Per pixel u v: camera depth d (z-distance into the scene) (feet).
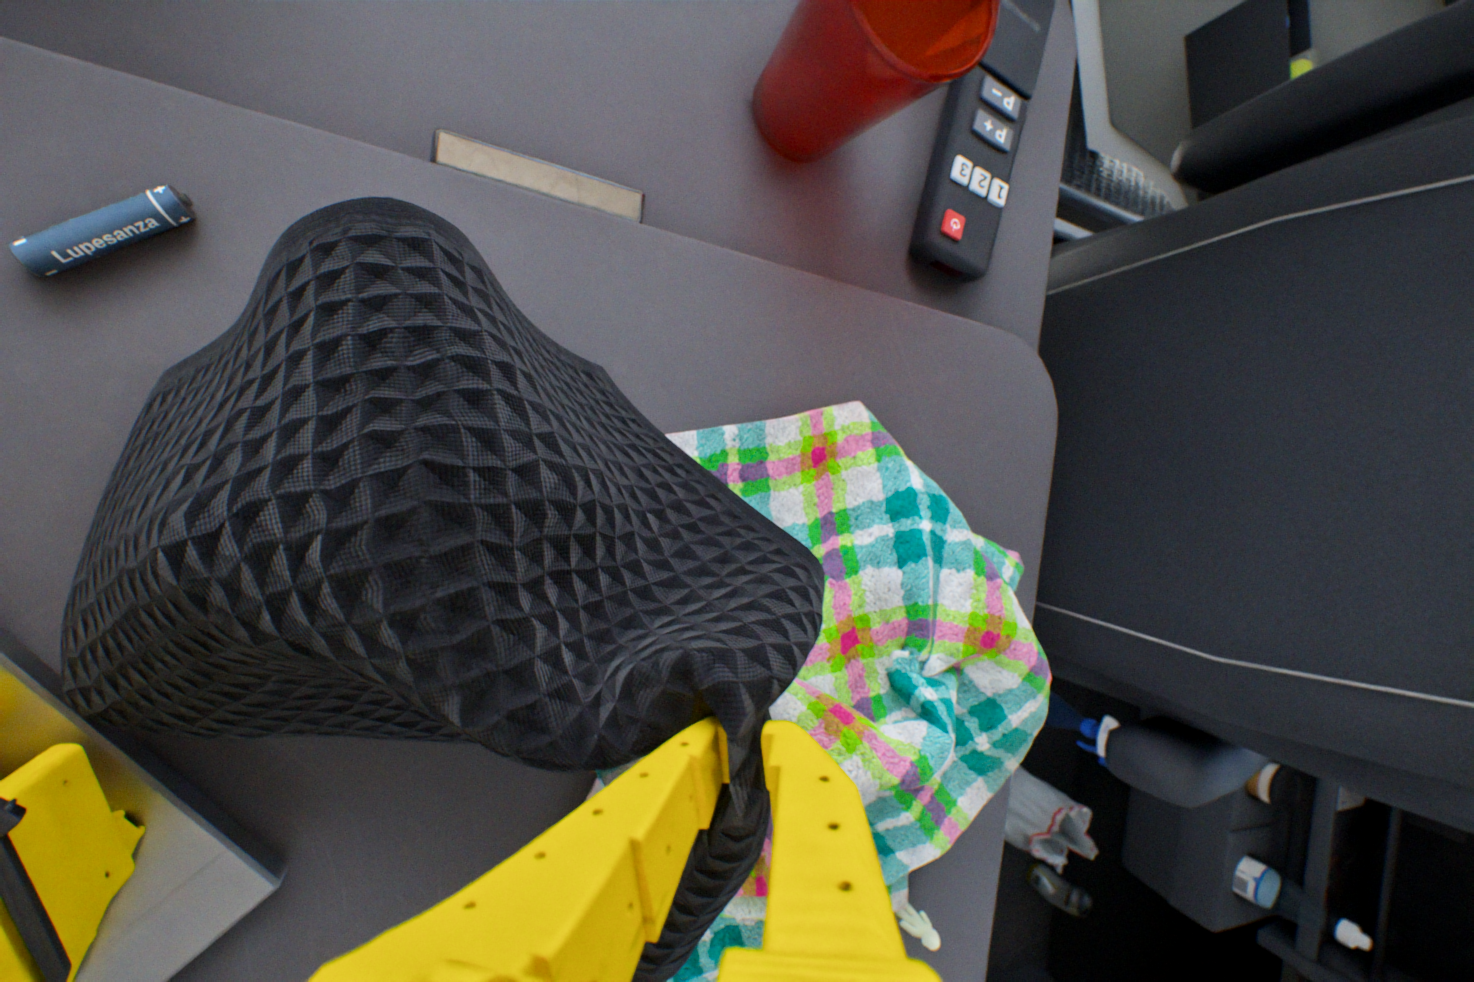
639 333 0.777
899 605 0.798
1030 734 0.885
